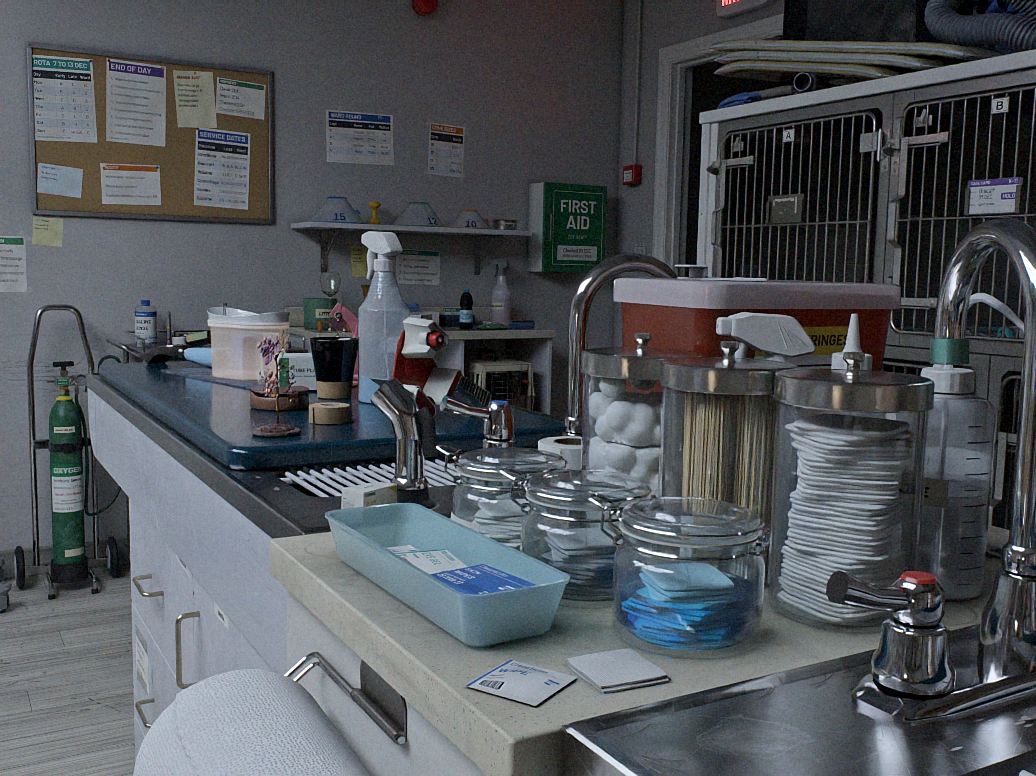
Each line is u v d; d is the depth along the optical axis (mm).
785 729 565
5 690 2769
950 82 2396
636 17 4748
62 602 3491
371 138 4277
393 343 1645
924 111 2435
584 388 928
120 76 3758
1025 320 633
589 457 920
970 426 776
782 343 922
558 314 4833
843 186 3367
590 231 4706
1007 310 751
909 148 2560
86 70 3700
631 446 891
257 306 4116
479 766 580
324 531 965
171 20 3837
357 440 1307
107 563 3794
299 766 682
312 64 4121
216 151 3958
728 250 3061
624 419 891
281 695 785
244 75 3981
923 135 2432
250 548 1122
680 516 676
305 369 1789
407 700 667
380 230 4167
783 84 3259
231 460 1240
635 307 1077
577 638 698
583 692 609
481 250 4593
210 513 1282
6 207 3630
